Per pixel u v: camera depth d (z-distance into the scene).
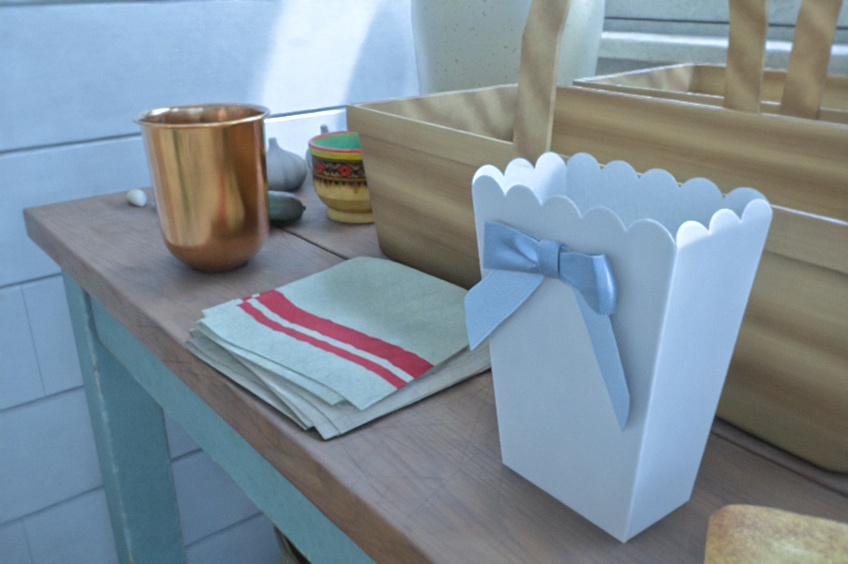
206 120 0.602
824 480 0.339
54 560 0.952
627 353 0.271
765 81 0.744
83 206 0.754
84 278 0.620
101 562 0.993
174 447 1.012
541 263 0.282
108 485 0.840
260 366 0.424
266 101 0.957
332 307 0.487
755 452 0.361
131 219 0.712
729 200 0.286
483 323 0.323
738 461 0.352
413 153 0.526
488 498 0.330
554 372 0.305
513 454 0.344
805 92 0.536
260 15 0.922
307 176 0.852
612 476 0.296
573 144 0.652
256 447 0.412
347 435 0.376
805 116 0.539
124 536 0.838
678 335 0.265
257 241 0.575
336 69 1.006
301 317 0.473
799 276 0.319
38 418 0.890
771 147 0.513
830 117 0.528
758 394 0.355
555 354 0.302
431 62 0.783
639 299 0.259
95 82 0.828
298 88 0.979
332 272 0.521
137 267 0.595
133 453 0.811
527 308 0.307
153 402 0.809
